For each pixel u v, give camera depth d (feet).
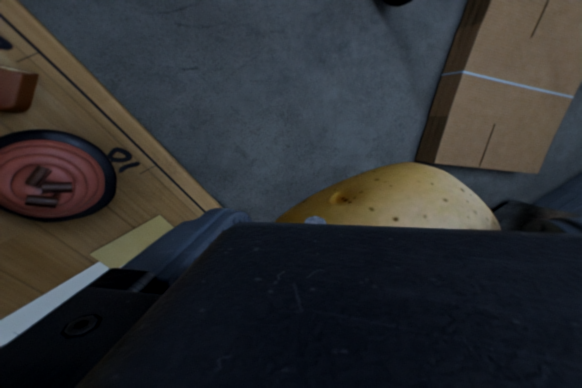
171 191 0.802
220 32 3.326
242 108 3.670
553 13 4.268
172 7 3.114
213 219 0.307
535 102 4.729
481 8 3.987
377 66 4.058
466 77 4.164
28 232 0.724
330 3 3.601
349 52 3.871
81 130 0.691
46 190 0.530
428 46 4.206
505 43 4.186
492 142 4.713
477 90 4.297
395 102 4.330
